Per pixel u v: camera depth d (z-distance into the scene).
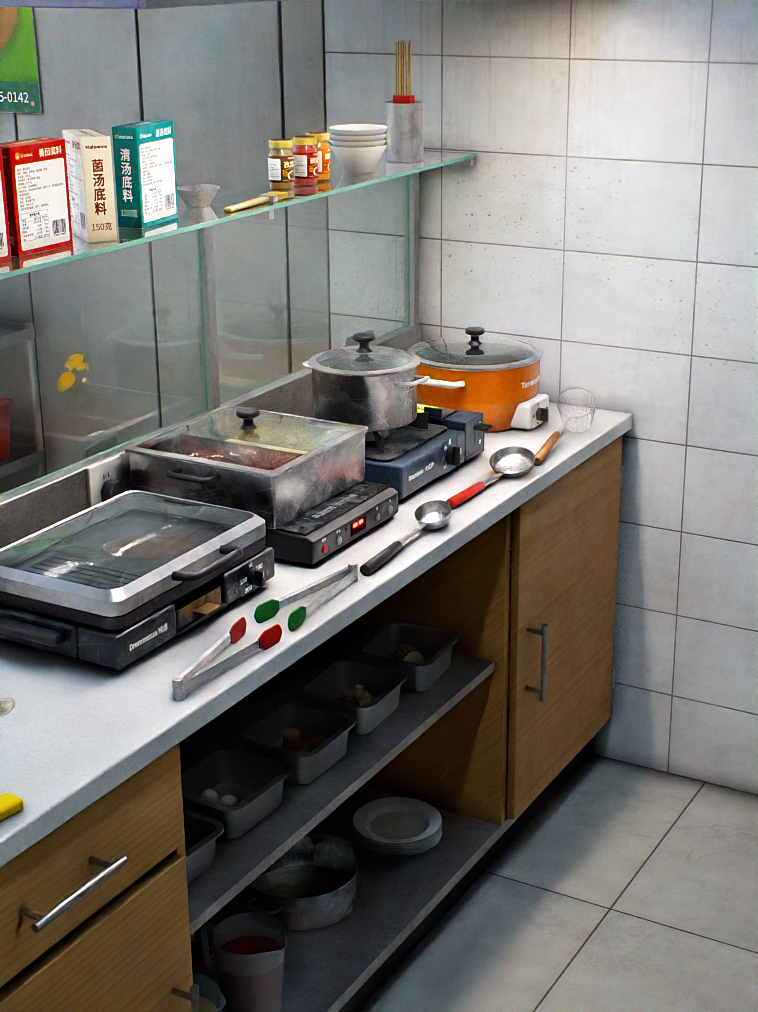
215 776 2.668
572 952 3.048
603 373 3.481
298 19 3.599
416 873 3.084
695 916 3.157
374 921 2.935
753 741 3.564
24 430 4.408
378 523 2.778
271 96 3.694
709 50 3.160
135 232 4.010
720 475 3.415
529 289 3.510
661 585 3.564
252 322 3.912
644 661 3.643
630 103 3.272
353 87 3.580
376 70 3.539
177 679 2.157
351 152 3.129
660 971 2.990
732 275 3.271
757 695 3.526
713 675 3.565
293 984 2.760
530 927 3.126
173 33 3.777
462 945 3.072
